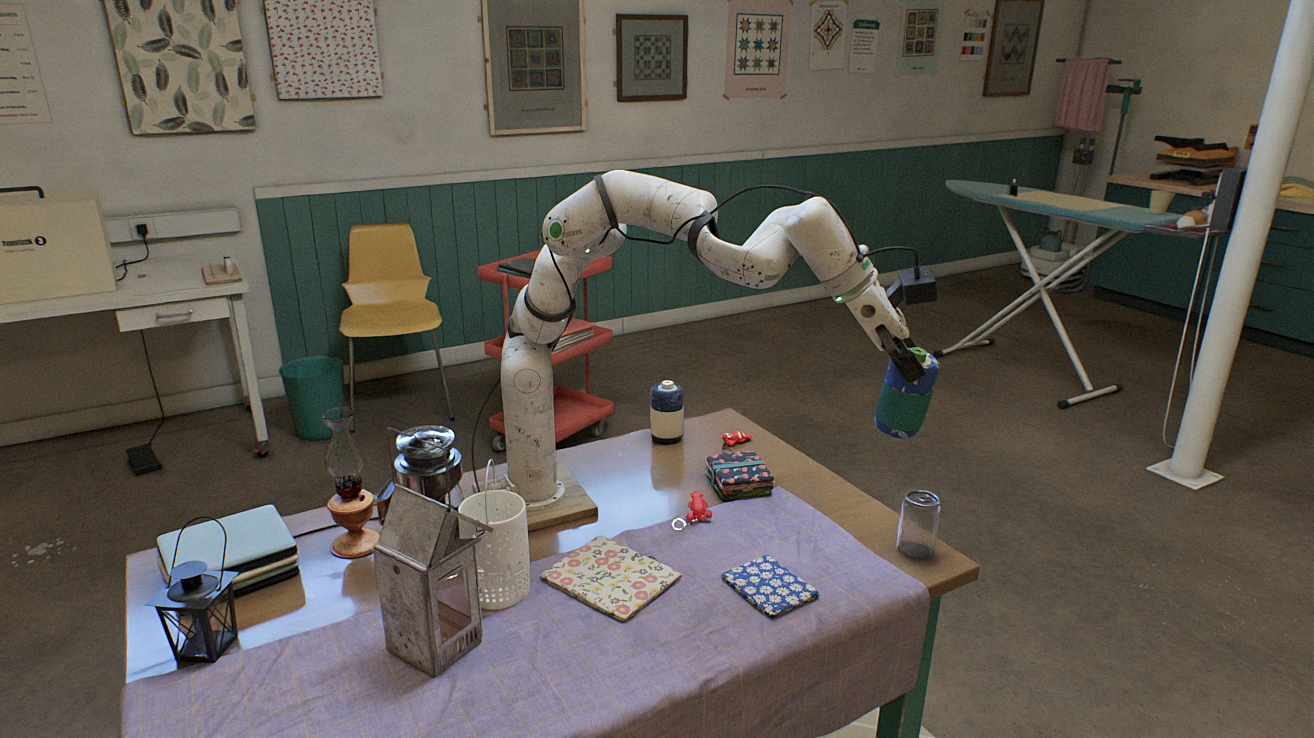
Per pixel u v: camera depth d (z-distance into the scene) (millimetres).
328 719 1162
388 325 3658
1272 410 3986
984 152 5953
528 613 1376
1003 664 2372
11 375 3524
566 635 1326
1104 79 5502
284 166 3778
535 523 1601
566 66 4255
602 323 4849
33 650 2407
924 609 1447
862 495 1733
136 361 3738
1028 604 2622
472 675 1243
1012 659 2391
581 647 1300
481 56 4045
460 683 1227
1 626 2503
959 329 5054
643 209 1358
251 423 3801
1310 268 4523
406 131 3987
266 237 3828
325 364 3754
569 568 1468
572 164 4446
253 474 3366
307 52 3646
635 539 1565
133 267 3442
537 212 4438
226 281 3234
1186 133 5576
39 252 2982
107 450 3551
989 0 5527
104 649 2412
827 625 1350
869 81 5254
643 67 4463
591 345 3449
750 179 5039
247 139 3671
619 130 4526
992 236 6287
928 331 5018
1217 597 2659
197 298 3141
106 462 3453
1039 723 2170
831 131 5234
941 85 5560
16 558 2824
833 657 1360
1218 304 3127
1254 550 2903
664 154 4708
